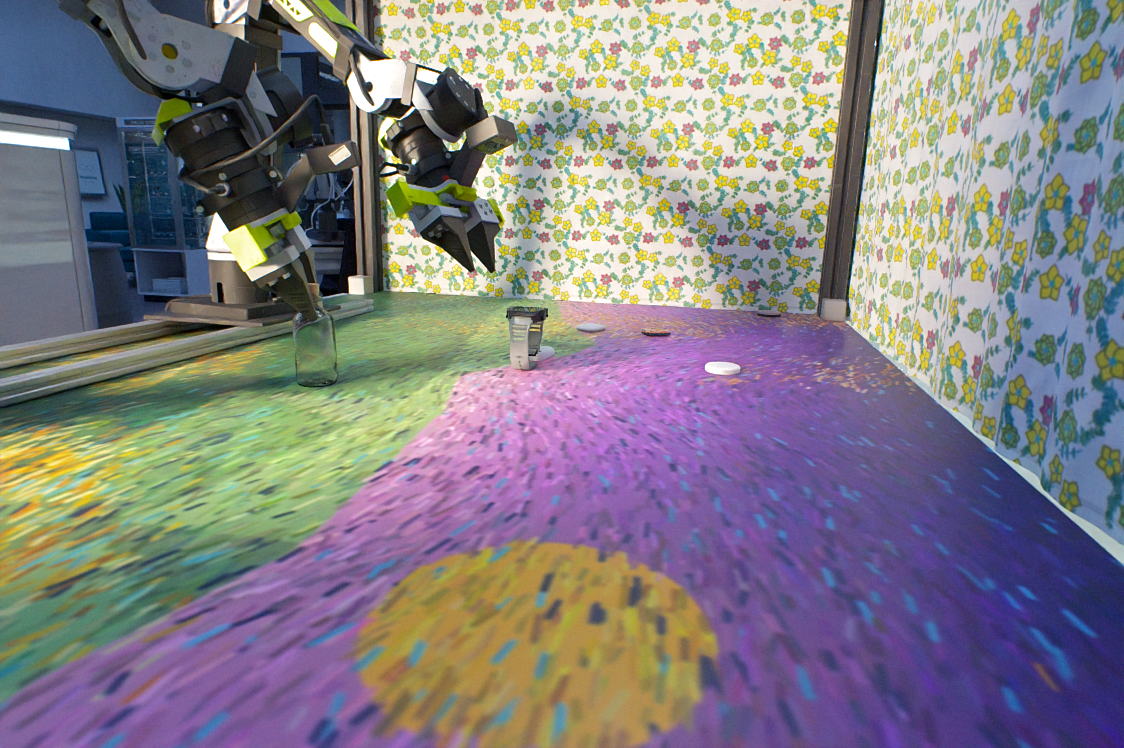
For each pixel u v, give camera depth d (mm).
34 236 1787
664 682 255
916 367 769
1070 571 345
